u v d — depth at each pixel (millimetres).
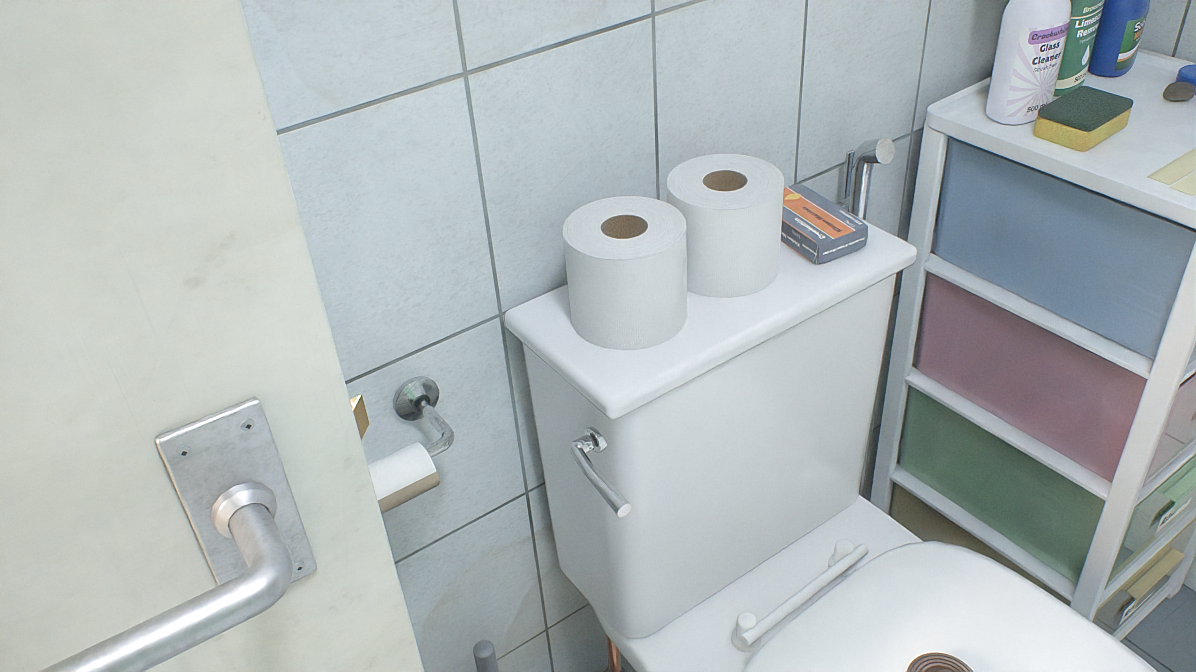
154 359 379
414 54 816
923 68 1213
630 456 924
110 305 360
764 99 1078
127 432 387
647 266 867
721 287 967
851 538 1197
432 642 1178
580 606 1322
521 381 1062
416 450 910
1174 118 1160
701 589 1115
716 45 1002
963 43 1237
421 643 1167
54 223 336
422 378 973
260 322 396
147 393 384
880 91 1186
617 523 983
